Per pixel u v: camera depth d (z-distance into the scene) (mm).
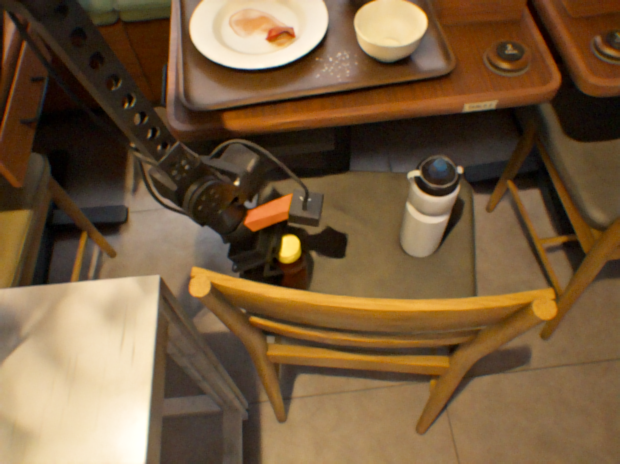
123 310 602
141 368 566
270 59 789
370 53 768
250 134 770
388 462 1182
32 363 574
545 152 1138
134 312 600
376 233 966
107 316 599
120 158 1667
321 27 821
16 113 856
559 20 840
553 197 1474
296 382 1282
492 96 761
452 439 1201
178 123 759
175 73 813
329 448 1202
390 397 1254
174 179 591
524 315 549
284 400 1261
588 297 1364
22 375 567
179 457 1205
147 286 616
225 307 621
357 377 1282
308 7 850
